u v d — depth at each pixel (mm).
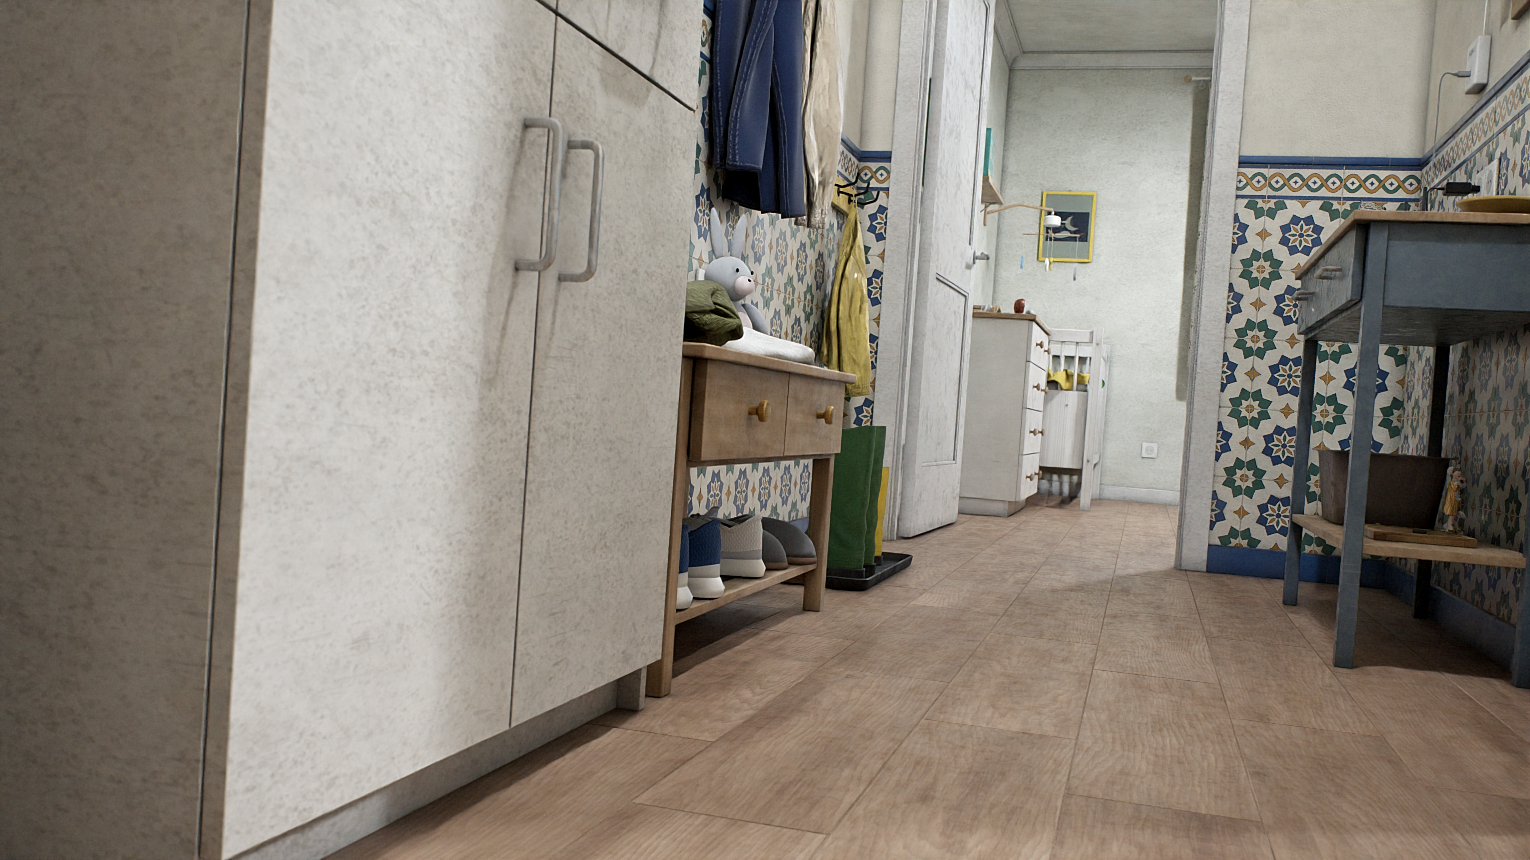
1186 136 7272
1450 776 1548
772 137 2747
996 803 1309
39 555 875
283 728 890
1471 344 2869
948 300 4469
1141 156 7341
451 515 1086
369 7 922
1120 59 7348
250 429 834
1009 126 7547
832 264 3792
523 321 1184
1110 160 7389
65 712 870
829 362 3668
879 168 4008
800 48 2774
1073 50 7356
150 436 849
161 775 848
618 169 1364
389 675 1013
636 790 1268
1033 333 5410
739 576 2133
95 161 860
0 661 885
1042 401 6149
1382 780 1508
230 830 844
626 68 1365
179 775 844
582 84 1266
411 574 1033
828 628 2303
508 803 1200
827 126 3118
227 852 843
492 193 1112
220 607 837
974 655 2137
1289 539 3098
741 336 1937
